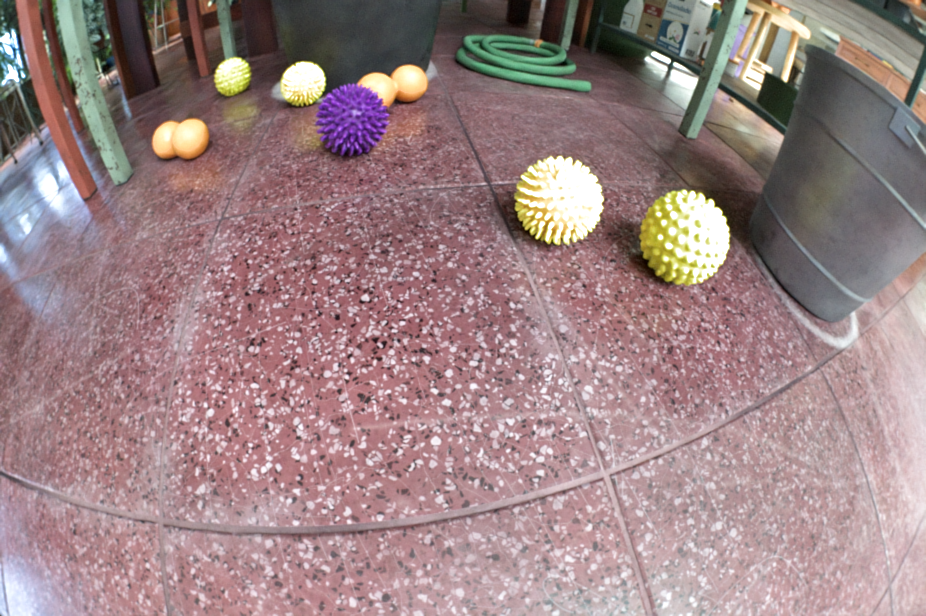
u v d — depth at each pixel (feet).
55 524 0.284
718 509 0.590
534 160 1.381
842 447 0.661
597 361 0.822
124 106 2.147
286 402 0.678
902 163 0.444
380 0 1.306
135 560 0.355
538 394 0.756
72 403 0.514
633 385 0.787
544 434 0.699
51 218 0.983
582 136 1.604
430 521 0.575
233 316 0.792
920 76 0.429
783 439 0.695
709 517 0.580
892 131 0.422
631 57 3.590
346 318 0.830
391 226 1.049
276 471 0.582
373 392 0.722
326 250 0.965
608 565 0.527
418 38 1.671
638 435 0.707
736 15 1.172
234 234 0.978
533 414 0.726
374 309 0.855
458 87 1.898
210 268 0.881
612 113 1.921
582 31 3.229
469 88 1.900
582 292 0.954
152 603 0.308
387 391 0.727
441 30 3.276
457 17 4.166
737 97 1.747
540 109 1.775
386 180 1.200
